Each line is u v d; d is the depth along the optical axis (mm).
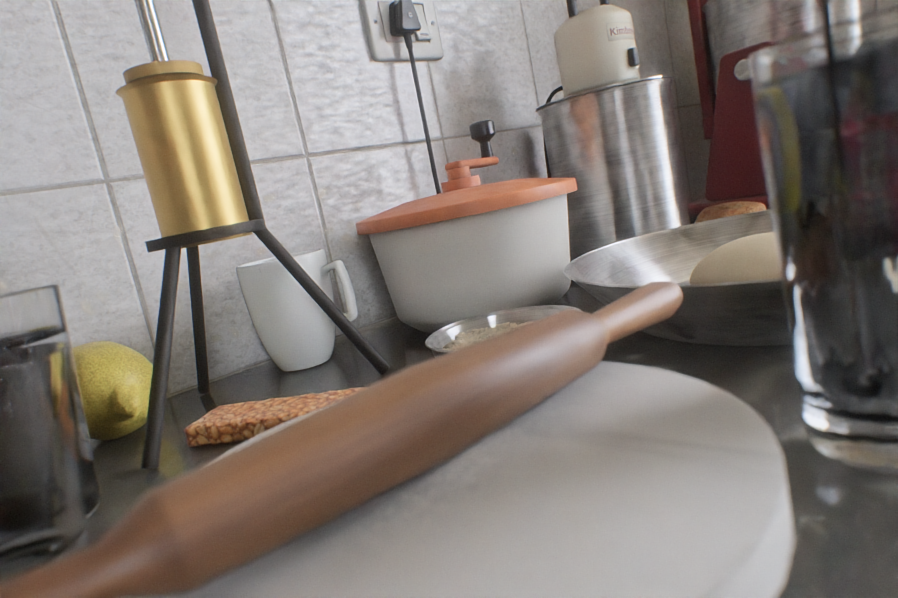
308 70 689
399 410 213
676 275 600
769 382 333
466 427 227
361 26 734
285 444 193
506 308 576
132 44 575
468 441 232
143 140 433
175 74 438
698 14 1077
